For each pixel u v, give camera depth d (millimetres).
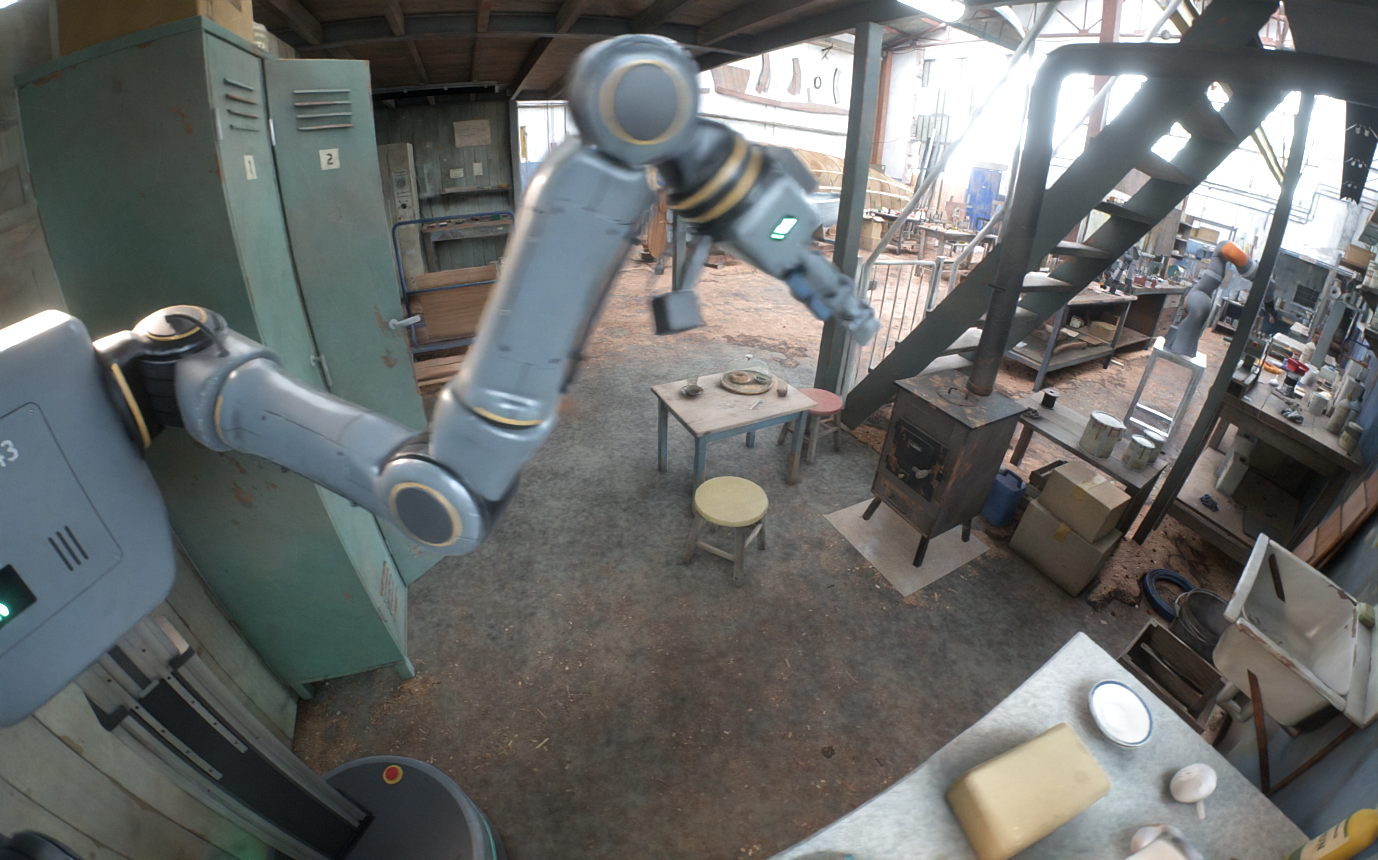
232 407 321
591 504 2180
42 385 201
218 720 481
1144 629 1225
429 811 813
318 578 1046
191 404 305
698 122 232
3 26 479
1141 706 453
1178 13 1295
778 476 2411
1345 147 1958
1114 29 3048
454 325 3454
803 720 1302
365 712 1211
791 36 2396
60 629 209
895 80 12388
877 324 356
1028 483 2146
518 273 259
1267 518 1655
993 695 1320
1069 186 1383
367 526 1272
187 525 832
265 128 788
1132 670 1113
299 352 968
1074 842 346
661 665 1473
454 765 1119
